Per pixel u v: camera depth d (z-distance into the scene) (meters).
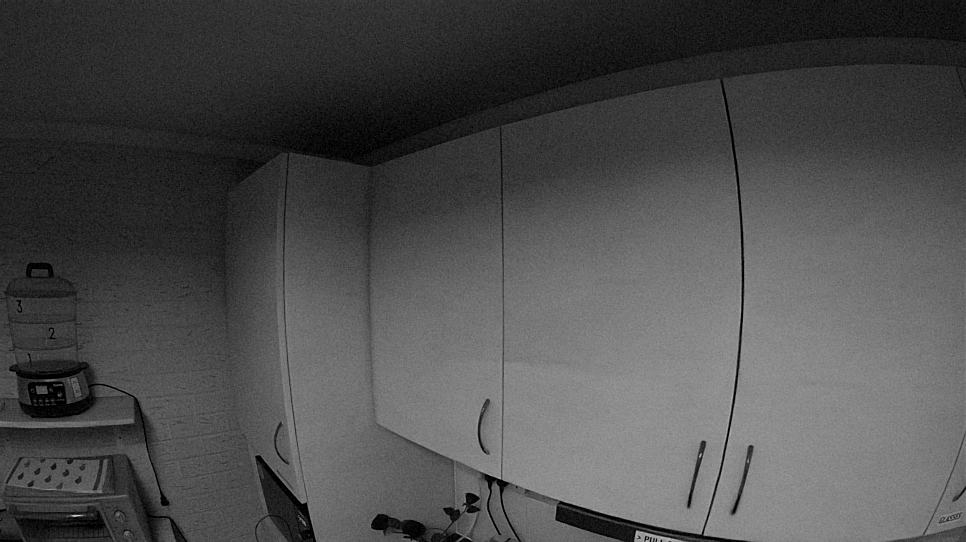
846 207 0.325
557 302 0.626
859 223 0.312
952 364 0.179
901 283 0.262
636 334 0.532
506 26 0.651
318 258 0.885
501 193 0.710
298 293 0.841
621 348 0.547
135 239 0.949
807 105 0.353
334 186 0.921
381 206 0.963
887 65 0.248
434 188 0.830
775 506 0.346
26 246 0.613
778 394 0.379
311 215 0.872
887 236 0.280
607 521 0.520
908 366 0.240
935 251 0.220
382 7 0.576
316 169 0.882
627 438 0.527
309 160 0.867
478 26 0.652
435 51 0.746
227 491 1.095
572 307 0.607
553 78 0.869
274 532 1.064
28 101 0.475
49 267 0.631
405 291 0.890
